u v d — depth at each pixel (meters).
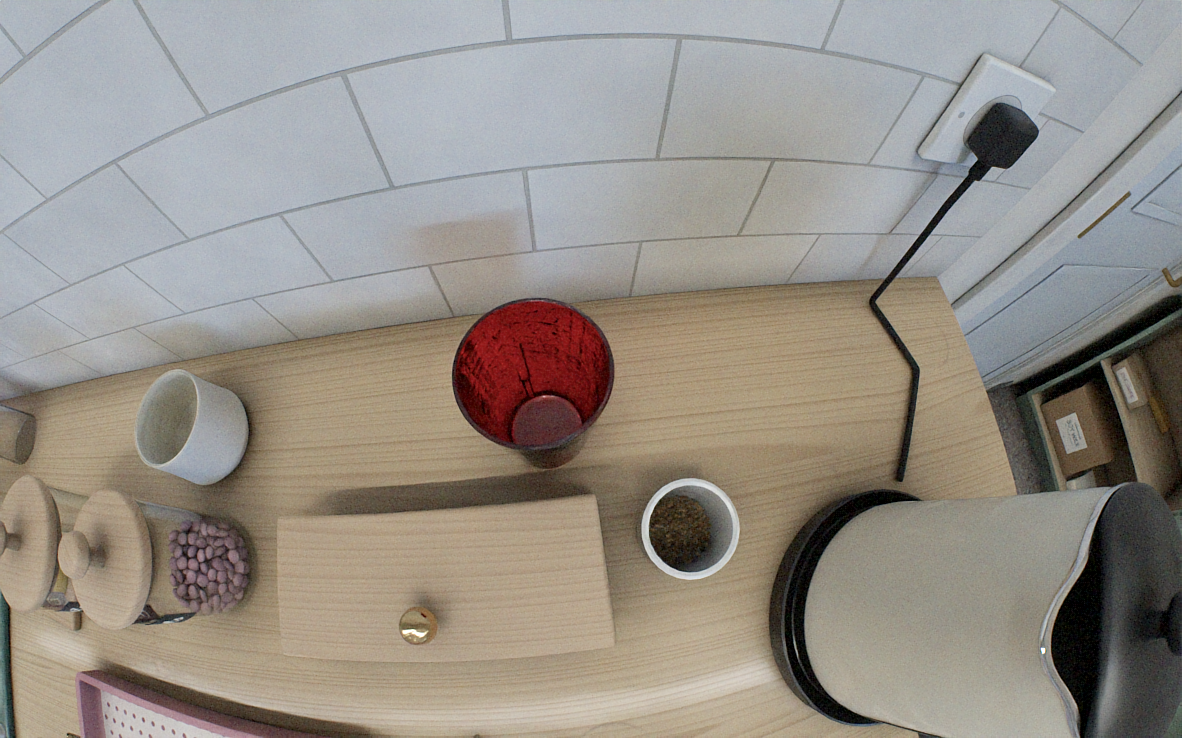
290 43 0.129
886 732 0.225
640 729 0.239
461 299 0.333
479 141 0.200
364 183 0.210
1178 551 0.071
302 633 0.206
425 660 0.206
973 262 0.380
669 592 0.277
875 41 0.154
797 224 0.293
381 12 0.129
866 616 0.184
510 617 0.218
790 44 0.160
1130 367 0.771
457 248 0.276
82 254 0.181
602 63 0.169
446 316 0.353
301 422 0.319
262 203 0.203
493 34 0.149
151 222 0.185
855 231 0.305
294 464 0.305
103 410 0.314
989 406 0.331
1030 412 1.224
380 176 0.208
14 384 0.285
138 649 0.228
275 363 0.339
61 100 0.096
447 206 0.239
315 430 0.317
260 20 0.115
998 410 1.280
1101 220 0.276
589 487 0.306
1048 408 1.128
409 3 0.129
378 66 0.151
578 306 0.362
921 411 0.329
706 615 0.270
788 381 0.339
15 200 0.121
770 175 0.245
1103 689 0.061
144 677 0.219
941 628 0.134
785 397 0.333
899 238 0.317
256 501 0.292
